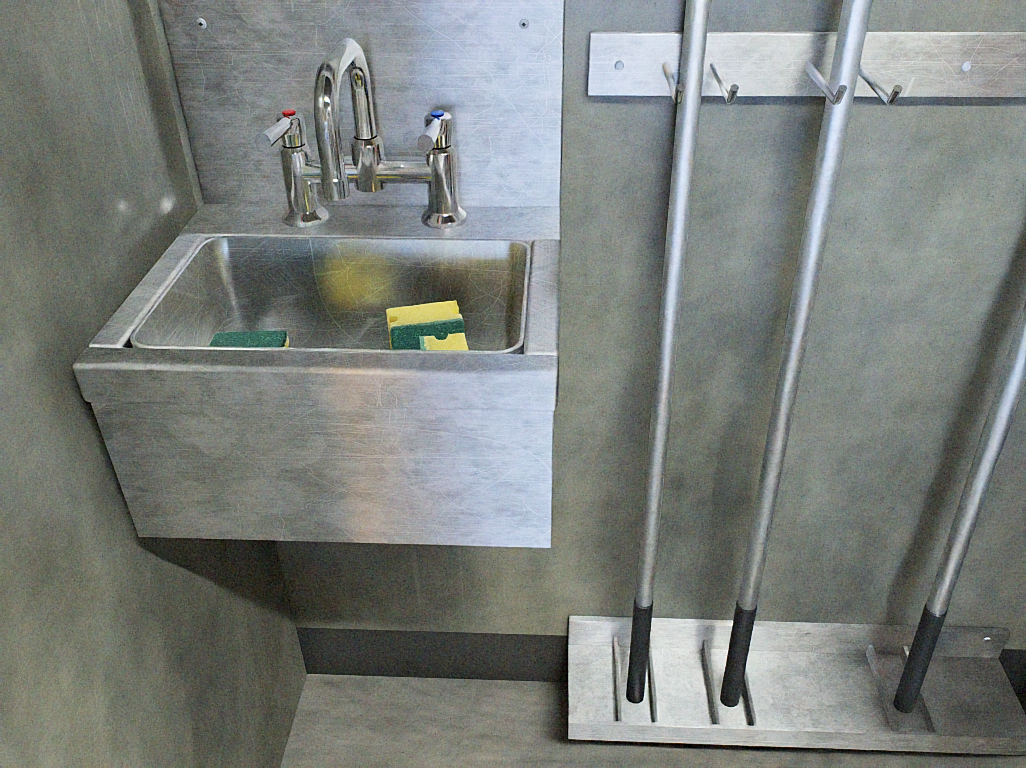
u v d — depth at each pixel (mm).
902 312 1038
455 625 1400
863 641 1359
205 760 1056
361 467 771
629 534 1267
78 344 758
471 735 1392
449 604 1372
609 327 1068
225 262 925
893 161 934
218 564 1086
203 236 916
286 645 1372
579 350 1089
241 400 729
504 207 963
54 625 729
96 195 783
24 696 689
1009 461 1159
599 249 1009
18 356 674
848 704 1303
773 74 876
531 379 703
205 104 917
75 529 759
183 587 984
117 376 721
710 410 1133
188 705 1003
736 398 1120
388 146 934
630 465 1192
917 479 1184
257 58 887
